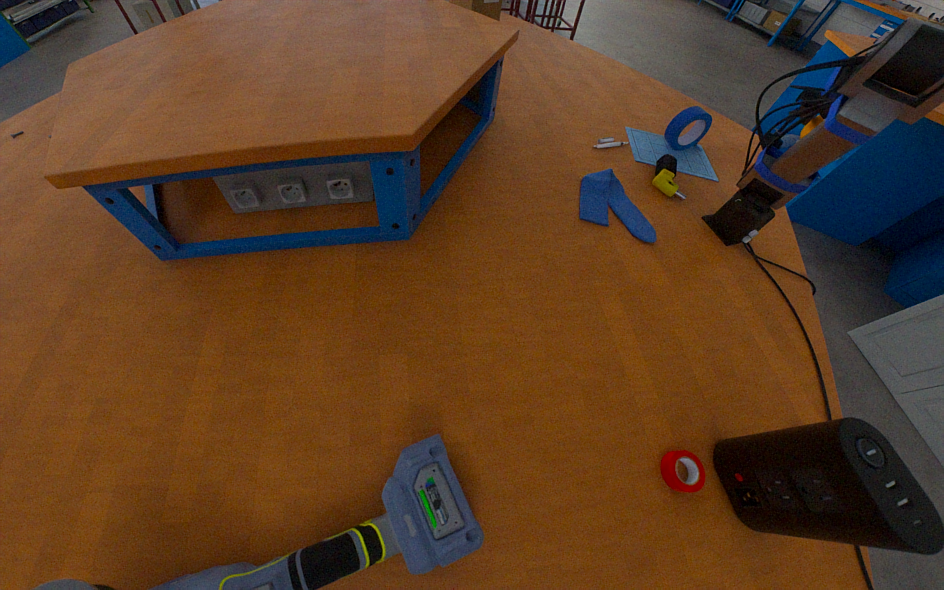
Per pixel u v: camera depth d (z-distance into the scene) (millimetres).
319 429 408
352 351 467
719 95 3029
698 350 475
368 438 405
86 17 4669
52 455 367
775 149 480
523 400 434
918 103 274
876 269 1745
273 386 436
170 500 351
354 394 435
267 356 459
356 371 452
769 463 307
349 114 403
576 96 918
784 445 295
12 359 437
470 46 549
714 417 418
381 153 418
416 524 289
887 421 1220
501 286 532
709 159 773
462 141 752
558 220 617
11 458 361
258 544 334
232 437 396
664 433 408
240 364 451
